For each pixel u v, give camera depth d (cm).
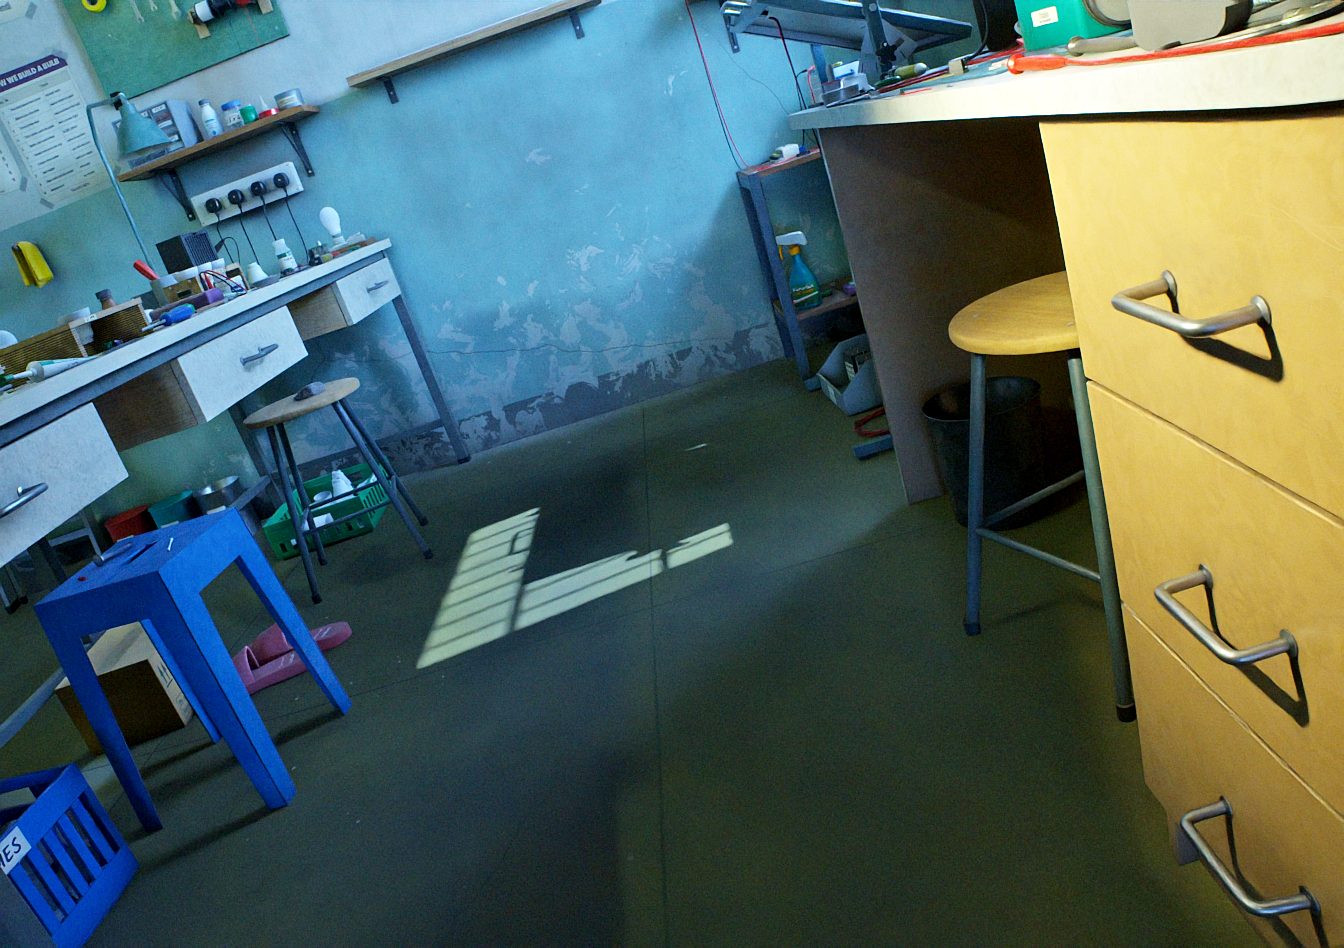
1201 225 51.8
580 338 316.1
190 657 147.4
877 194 165.8
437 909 120.7
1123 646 111.0
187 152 278.9
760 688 143.8
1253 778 65.2
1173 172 53.0
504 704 163.5
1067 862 96.7
